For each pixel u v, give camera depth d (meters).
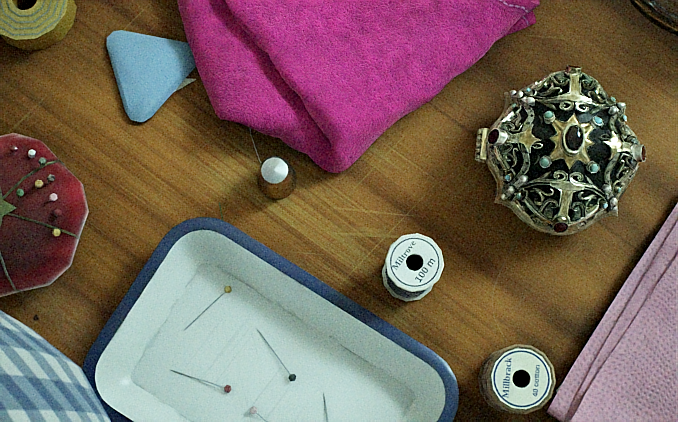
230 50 0.535
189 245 0.525
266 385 0.522
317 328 0.526
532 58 0.552
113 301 0.532
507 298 0.533
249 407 0.520
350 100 0.525
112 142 0.545
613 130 0.503
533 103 0.508
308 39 0.532
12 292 0.513
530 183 0.504
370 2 0.539
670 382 0.514
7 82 0.549
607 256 0.536
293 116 0.529
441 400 0.507
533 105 0.509
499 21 0.535
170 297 0.527
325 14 0.537
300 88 0.524
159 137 0.545
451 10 0.534
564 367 0.528
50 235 0.501
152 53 0.547
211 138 0.545
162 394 0.521
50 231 0.501
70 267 0.535
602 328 0.522
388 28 0.536
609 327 0.522
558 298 0.533
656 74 0.551
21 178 0.501
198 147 0.544
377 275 0.534
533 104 0.508
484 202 0.540
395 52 0.533
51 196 0.496
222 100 0.530
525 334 0.530
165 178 0.542
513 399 0.492
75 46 0.553
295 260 0.535
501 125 0.509
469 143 0.545
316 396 0.521
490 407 0.524
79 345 0.529
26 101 0.548
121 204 0.540
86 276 0.534
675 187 0.542
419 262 0.506
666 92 0.550
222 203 0.540
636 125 0.547
